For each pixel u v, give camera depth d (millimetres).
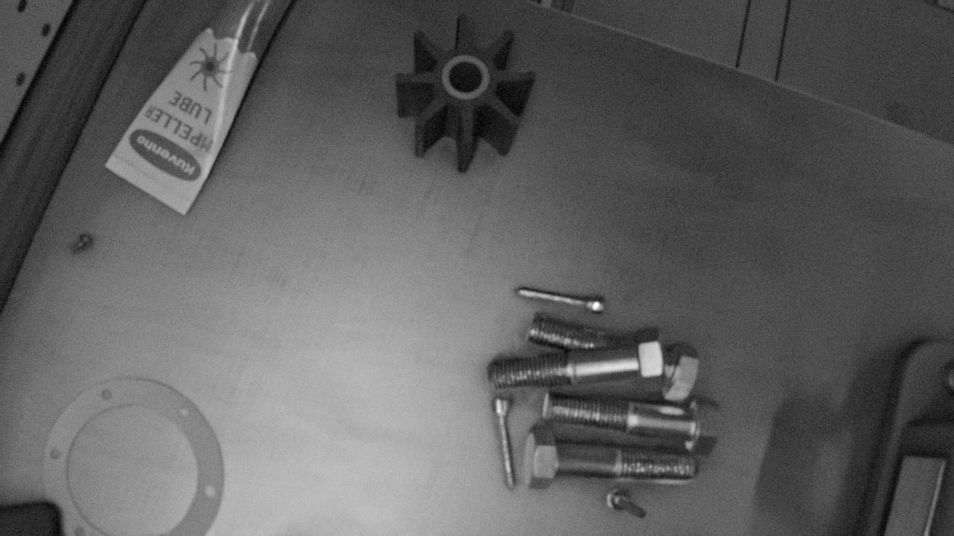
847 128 413
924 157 407
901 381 356
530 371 356
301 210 402
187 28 436
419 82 371
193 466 360
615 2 1438
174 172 405
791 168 406
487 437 365
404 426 367
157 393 371
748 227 396
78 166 410
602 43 431
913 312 379
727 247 393
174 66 417
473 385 373
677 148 411
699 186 404
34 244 396
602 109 418
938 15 1429
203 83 409
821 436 360
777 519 347
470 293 387
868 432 359
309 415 369
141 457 362
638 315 383
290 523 352
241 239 397
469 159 410
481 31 433
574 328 369
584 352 352
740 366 373
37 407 369
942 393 351
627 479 344
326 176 408
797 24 1422
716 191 403
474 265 392
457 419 368
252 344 380
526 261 392
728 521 348
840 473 353
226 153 412
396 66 427
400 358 377
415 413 369
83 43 391
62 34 370
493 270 391
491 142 407
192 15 438
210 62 409
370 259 393
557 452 345
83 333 381
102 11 399
